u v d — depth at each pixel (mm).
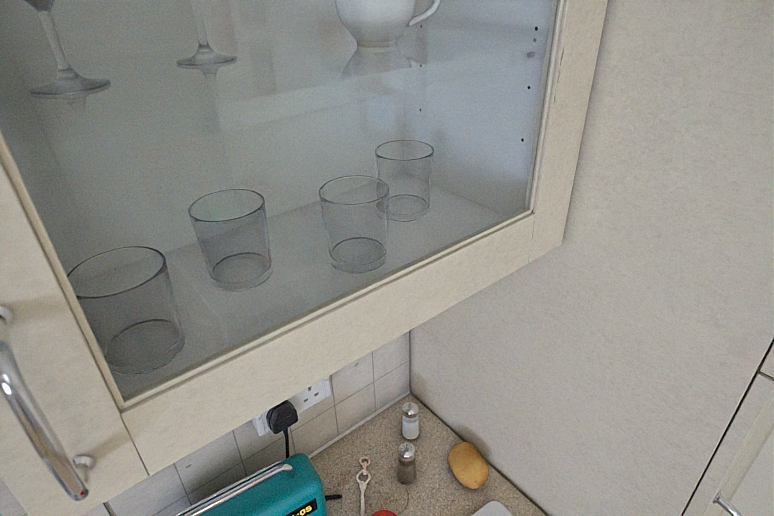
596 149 562
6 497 628
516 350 796
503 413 885
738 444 554
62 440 312
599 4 482
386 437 1032
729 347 522
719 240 492
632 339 614
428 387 1070
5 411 283
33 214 255
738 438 551
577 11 464
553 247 628
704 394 563
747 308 493
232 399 389
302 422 939
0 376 238
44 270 266
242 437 853
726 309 510
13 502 637
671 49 466
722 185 472
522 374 805
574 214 616
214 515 738
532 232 580
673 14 454
